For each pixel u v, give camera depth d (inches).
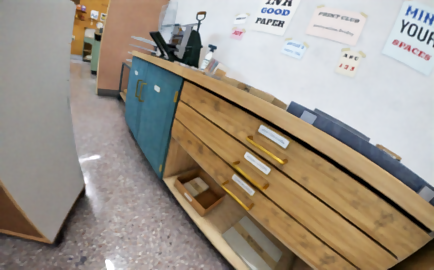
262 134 13.43
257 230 26.82
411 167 16.47
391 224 6.96
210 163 18.64
